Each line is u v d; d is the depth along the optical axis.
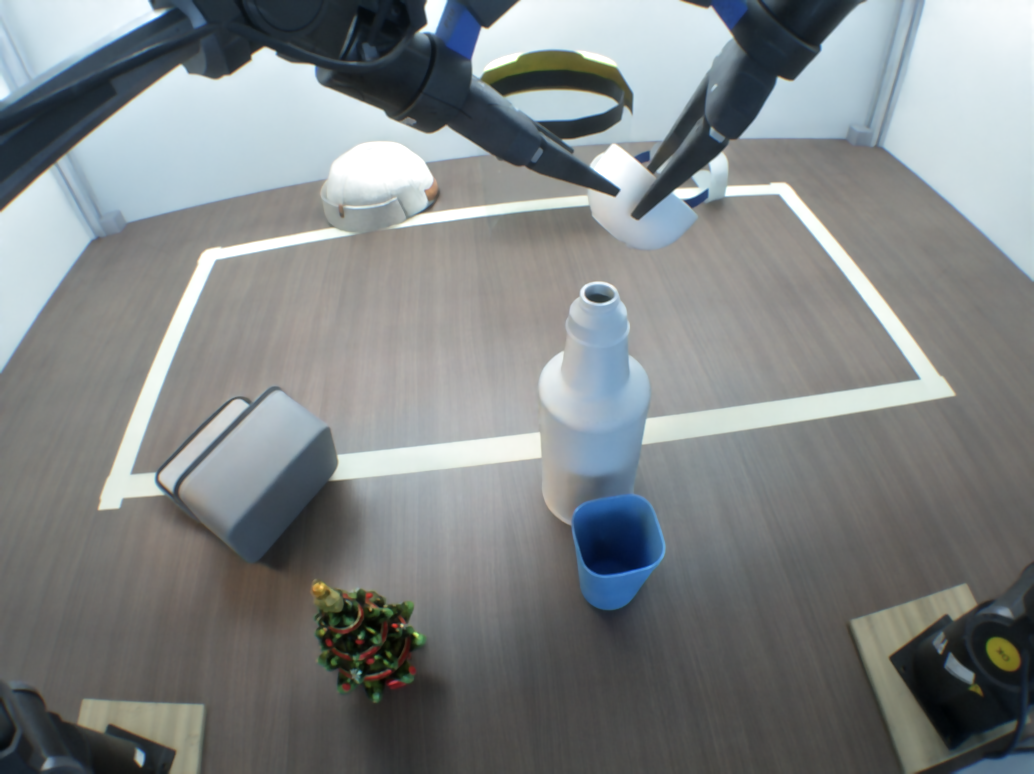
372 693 0.381
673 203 0.454
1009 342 0.634
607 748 0.381
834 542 0.478
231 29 0.209
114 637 0.446
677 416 0.592
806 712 0.381
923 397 0.583
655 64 0.934
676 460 0.555
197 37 0.196
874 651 0.397
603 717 0.397
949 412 0.565
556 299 0.732
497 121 0.331
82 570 0.494
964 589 0.419
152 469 0.582
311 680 0.425
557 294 0.739
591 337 0.364
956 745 0.331
